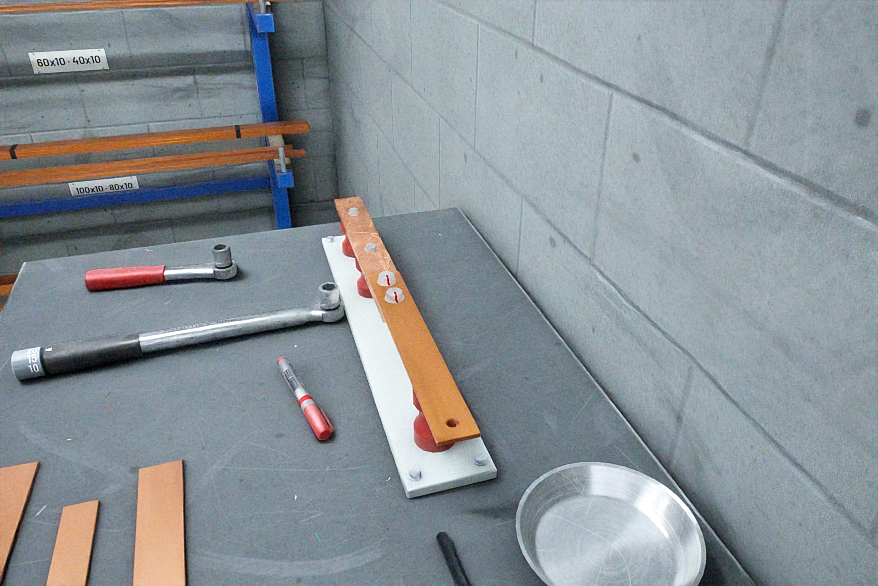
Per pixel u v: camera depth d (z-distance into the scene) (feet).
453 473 2.103
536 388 2.516
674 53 1.877
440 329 2.846
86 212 8.594
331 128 8.984
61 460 2.201
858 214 1.385
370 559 1.881
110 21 7.620
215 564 1.867
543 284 3.008
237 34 8.074
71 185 8.367
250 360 2.661
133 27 7.717
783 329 1.638
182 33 7.895
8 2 7.253
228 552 1.900
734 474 1.906
